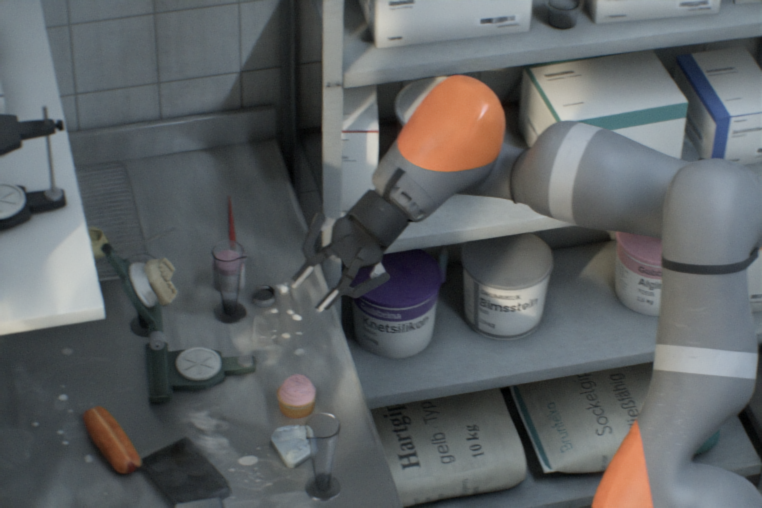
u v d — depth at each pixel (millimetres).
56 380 3276
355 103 3528
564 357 3923
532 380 3908
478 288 3876
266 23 3612
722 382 2634
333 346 3366
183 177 3674
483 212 3638
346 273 2827
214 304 3428
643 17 3455
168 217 3589
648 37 3427
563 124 2757
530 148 2788
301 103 3752
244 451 3181
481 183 2887
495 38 3397
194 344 3354
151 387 3250
